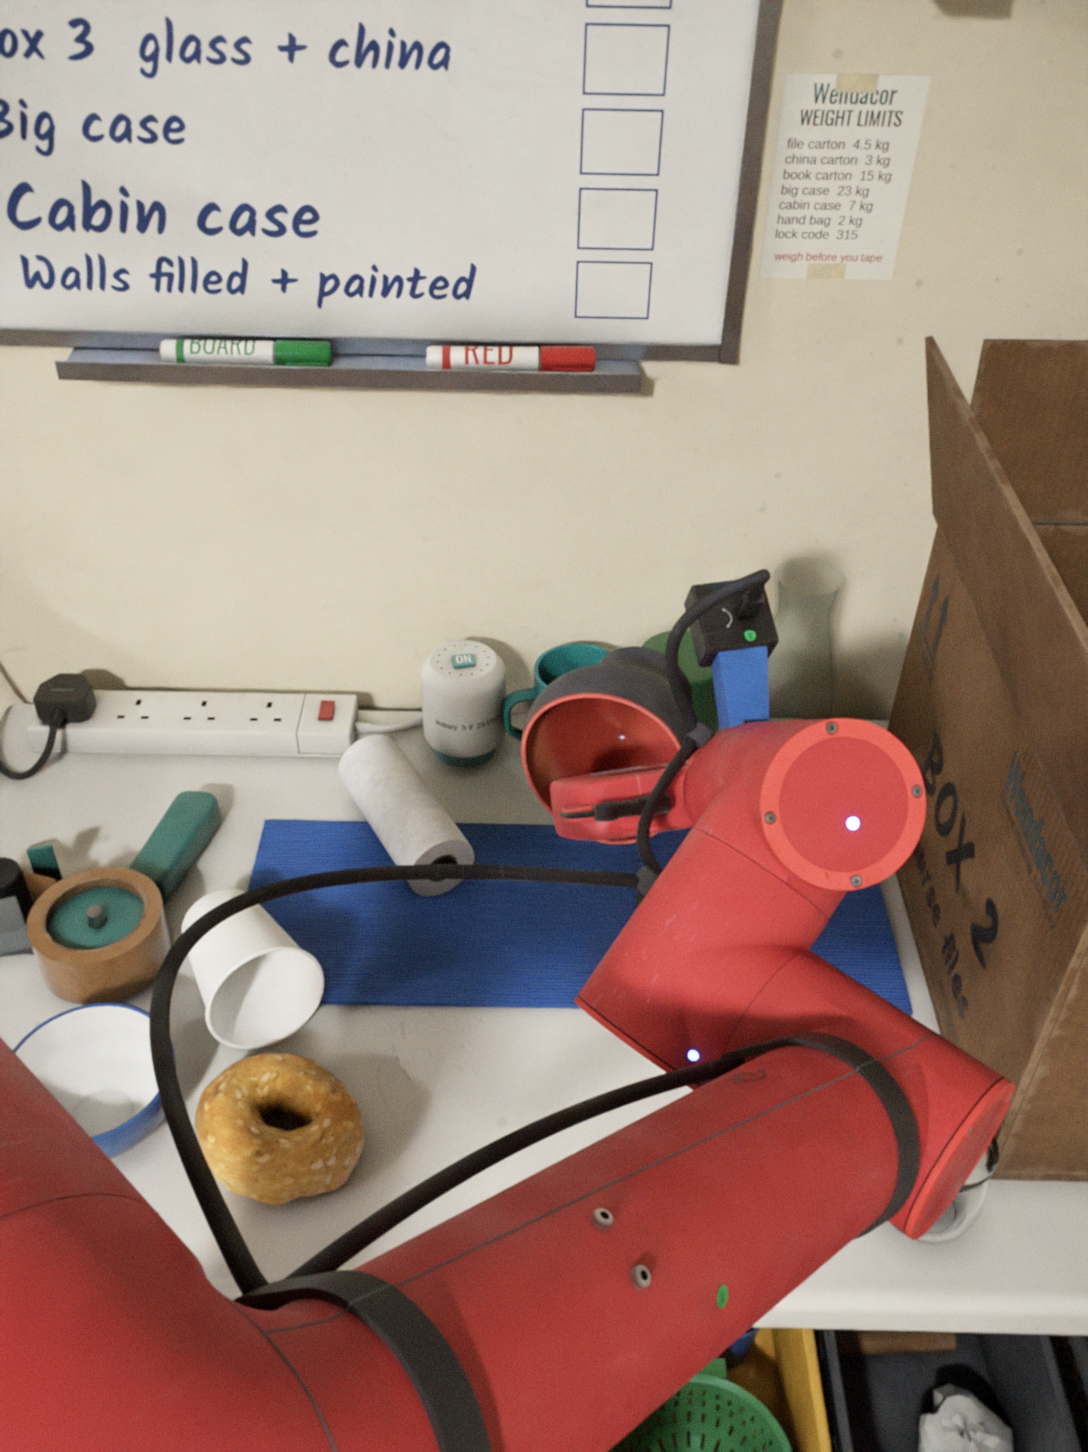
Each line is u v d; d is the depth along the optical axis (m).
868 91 0.965
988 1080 0.554
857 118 0.977
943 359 0.913
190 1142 0.410
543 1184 0.401
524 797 1.209
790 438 1.144
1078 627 0.672
